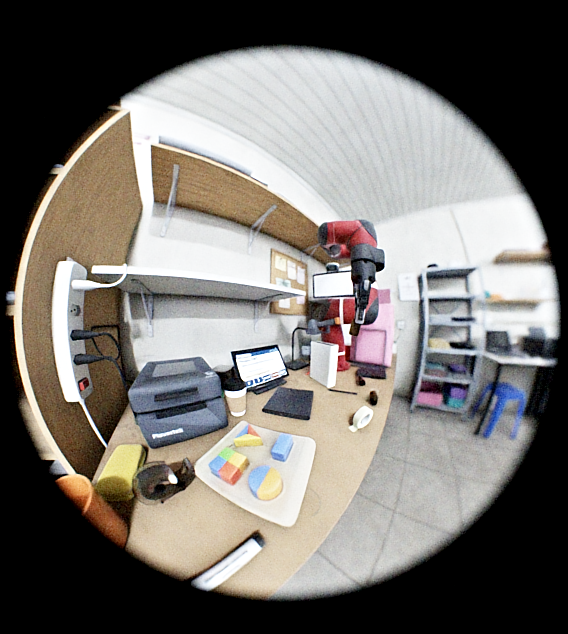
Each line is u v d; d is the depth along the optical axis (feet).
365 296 1.001
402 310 4.329
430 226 2.779
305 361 2.766
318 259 3.521
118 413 0.560
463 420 1.389
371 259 0.946
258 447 0.646
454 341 2.525
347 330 4.939
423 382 3.409
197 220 1.465
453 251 2.298
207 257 1.666
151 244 1.089
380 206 3.547
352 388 1.473
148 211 0.936
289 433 0.832
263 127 1.238
